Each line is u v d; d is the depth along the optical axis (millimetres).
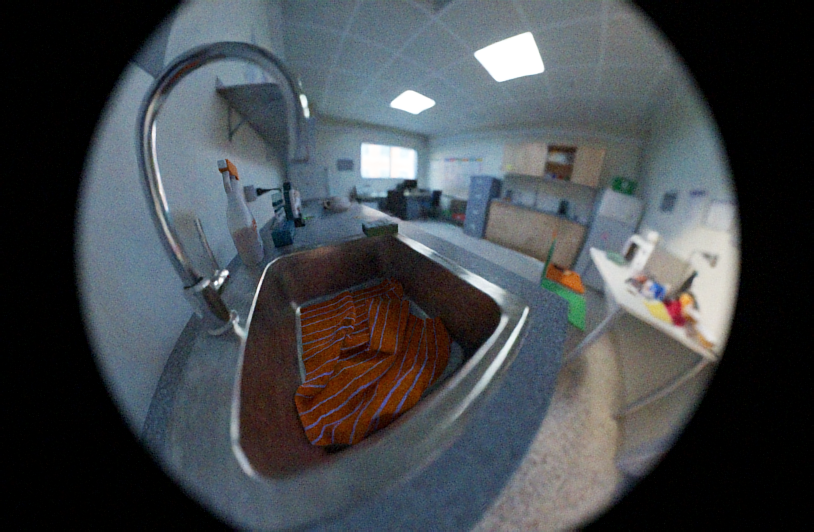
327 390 187
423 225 3629
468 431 67
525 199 2375
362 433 116
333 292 439
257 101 266
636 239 452
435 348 271
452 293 297
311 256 367
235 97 196
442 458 50
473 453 50
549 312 176
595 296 1132
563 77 620
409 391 184
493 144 2548
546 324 157
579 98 757
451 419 77
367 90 1601
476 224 2860
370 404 155
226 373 69
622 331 511
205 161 175
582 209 1541
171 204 92
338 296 417
